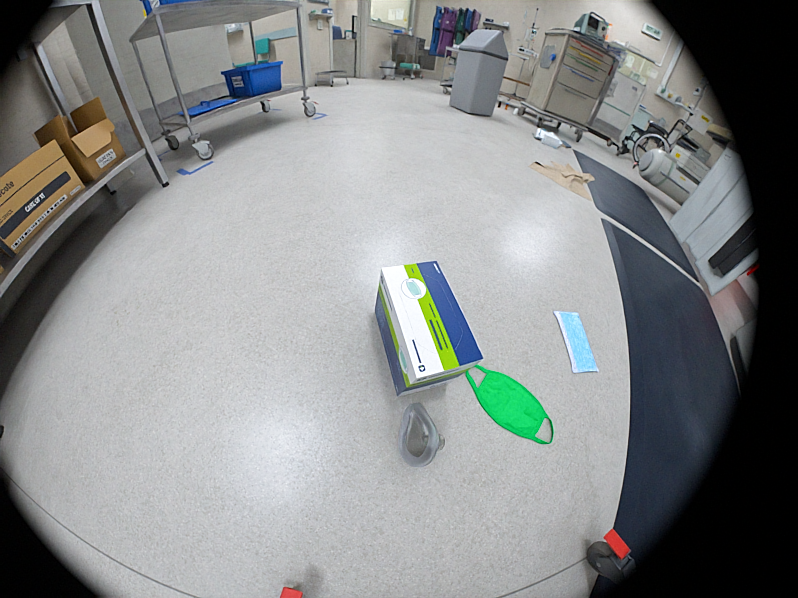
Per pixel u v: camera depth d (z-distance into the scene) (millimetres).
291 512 272
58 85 446
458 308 347
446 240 663
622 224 809
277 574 202
